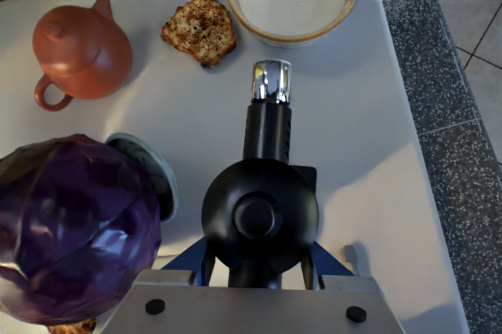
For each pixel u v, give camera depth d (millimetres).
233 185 159
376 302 110
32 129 372
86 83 320
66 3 385
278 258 154
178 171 349
